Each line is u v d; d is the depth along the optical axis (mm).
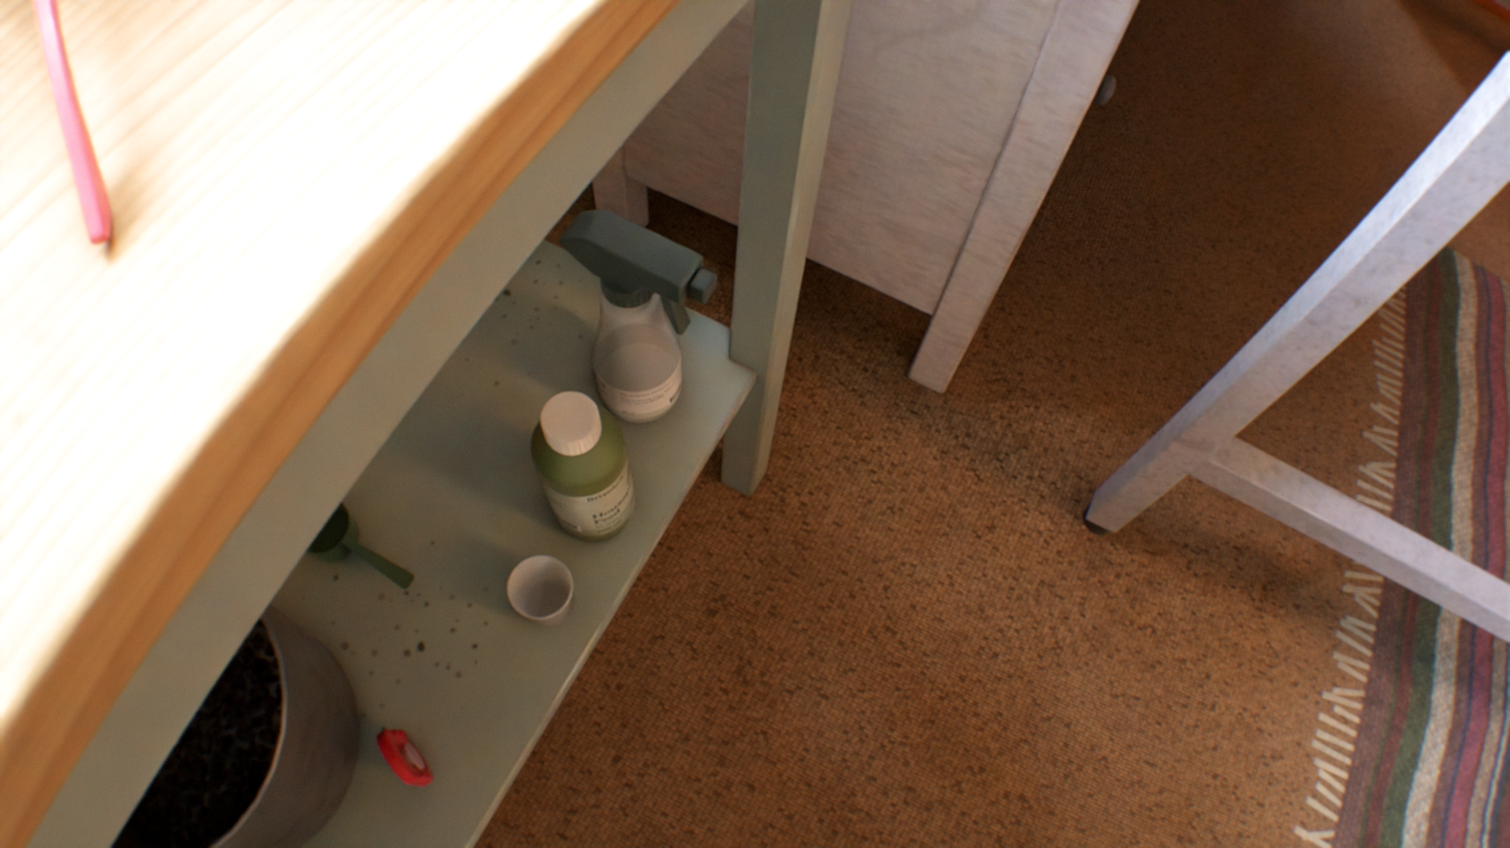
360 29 161
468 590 582
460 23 162
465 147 149
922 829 758
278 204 139
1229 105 1249
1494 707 818
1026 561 888
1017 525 906
